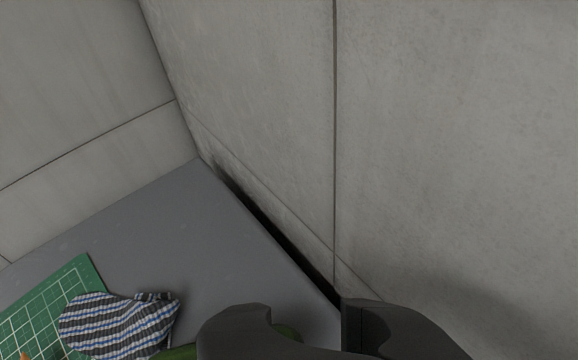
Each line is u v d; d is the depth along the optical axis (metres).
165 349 0.305
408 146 0.150
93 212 0.563
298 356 0.083
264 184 0.376
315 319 0.313
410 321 0.103
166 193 0.458
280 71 0.211
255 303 0.151
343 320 0.147
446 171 0.138
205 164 0.494
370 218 0.215
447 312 0.194
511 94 0.097
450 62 0.110
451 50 0.107
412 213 0.174
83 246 0.410
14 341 0.322
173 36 0.368
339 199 0.238
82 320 0.331
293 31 0.176
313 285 0.340
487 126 0.111
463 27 0.099
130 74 0.472
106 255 0.396
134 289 0.358
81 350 0.308
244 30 0.221
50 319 0.338
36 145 0.440
